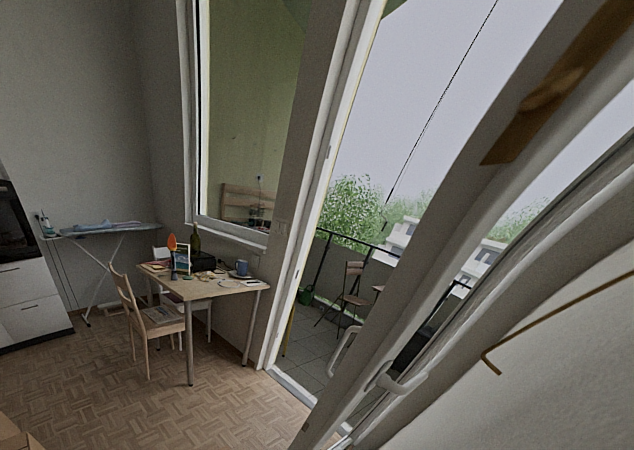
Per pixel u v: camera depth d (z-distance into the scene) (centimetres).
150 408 166.4
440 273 20.8
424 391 102.5
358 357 35.8
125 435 149.6
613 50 12.3
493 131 15.1
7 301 162.0
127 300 135.7
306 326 280.2
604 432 7.9
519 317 62.3
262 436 160.5
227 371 202.6
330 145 84.9
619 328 14.1
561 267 52.5
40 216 164.8
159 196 194.4
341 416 43.9
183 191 166.5
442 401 68.9
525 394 16.9
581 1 13.1
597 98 13.4
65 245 192.6
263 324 173.6
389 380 34.4
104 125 145.0
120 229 182.4
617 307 17.4
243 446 153.6
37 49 116.6
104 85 132.9
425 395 102.9
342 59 70.1
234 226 155.1
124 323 240.8
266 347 191.1
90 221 189.6
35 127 129.7
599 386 10.3
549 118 13.3
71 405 161.2
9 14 110.2
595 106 14.0
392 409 127.8
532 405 14.4
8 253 139.8
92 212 185.0
